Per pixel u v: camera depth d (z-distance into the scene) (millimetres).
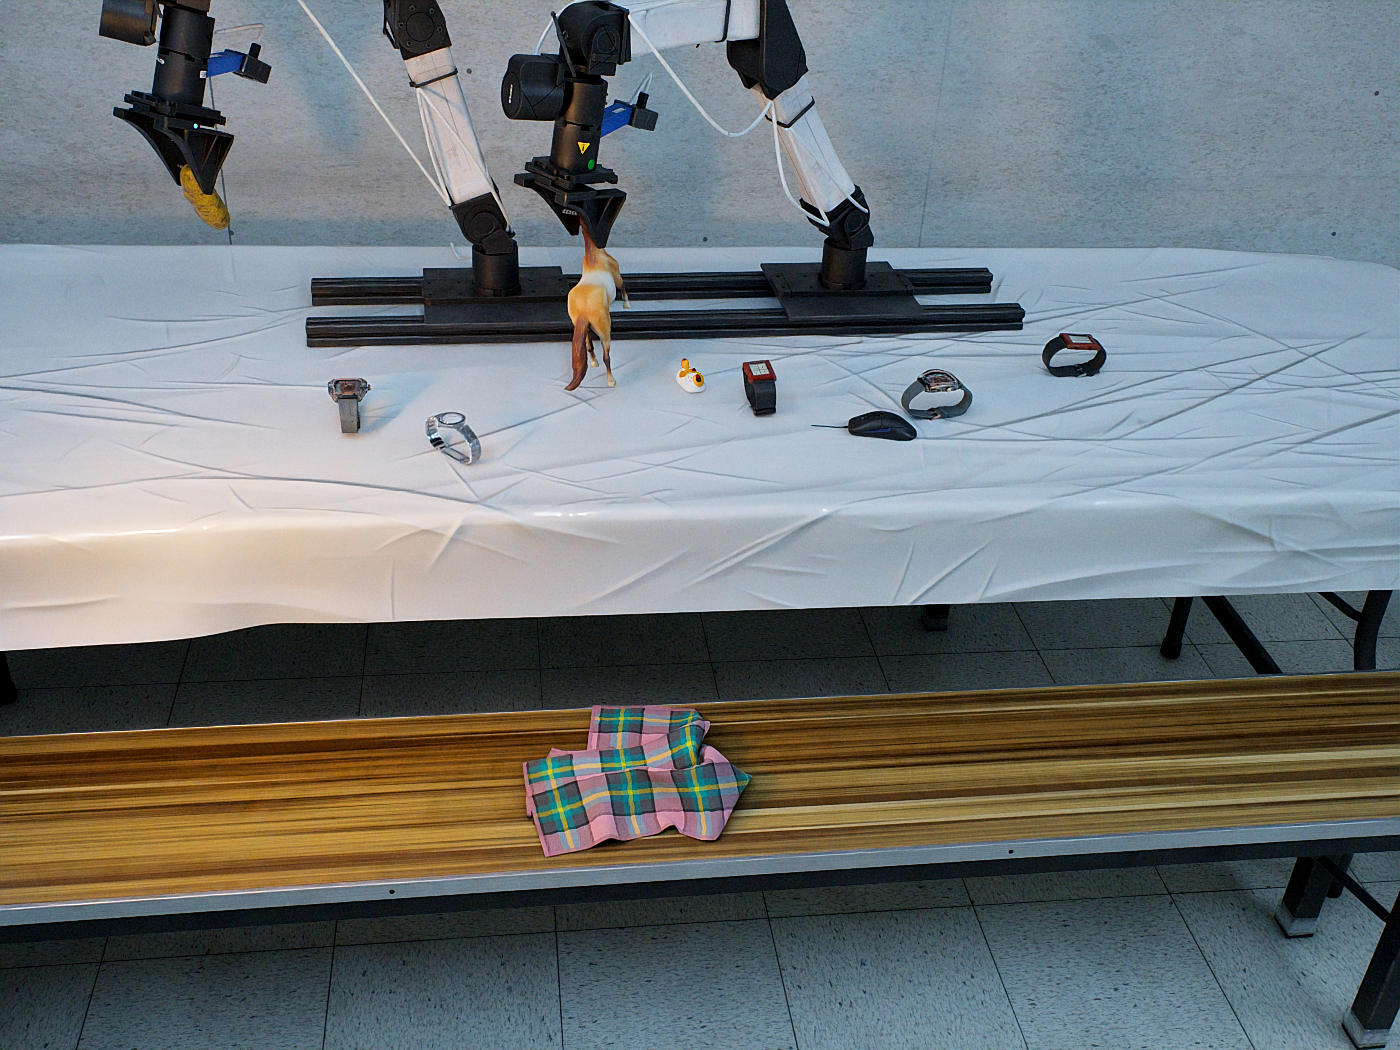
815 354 1992
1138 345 2077
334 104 2419
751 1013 1964
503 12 2378
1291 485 1728
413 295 2057
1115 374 1990
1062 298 2212
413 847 1582
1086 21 2512
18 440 1678
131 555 1540
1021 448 1792
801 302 2049
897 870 1659
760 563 1660
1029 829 1658
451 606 1639
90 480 1612
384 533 1562
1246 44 2572
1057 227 2707
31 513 1548
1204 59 2576
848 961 2049
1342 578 1787
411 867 1557
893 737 1783
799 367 1957
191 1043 1878
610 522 1590
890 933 2098
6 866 1530
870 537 1654
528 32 2399
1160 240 2749
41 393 1774
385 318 1942
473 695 2506
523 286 2019
